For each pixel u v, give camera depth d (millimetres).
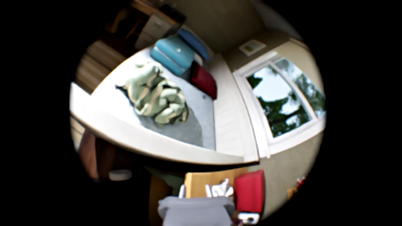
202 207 73
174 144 204
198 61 1114
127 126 138
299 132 347
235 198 259
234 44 1433
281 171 310
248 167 502
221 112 880
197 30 1269
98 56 512
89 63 410
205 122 744
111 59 676
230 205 74
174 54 549
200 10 919
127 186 326
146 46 1048
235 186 297
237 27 1116
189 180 186
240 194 258
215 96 970
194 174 201
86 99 79
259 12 698
